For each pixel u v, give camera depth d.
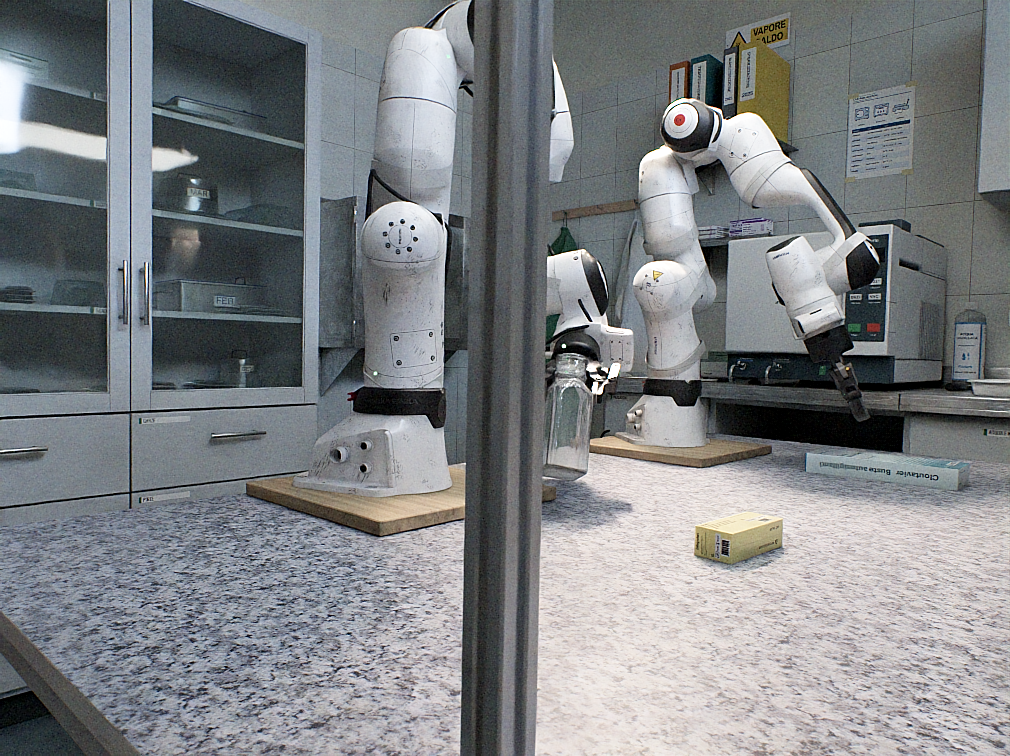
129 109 1.934
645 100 3.170
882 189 2.516
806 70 2.690
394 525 0.833
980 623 0.594
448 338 2.972
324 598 0.619
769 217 2.795
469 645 0.251
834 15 2.620
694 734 0.411
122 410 1.955
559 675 0.482
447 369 3.406
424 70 0.966
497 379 0.240
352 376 3.026
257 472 2.244
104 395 1.921
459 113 3.390
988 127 2.030
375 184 1.029
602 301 1.181
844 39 2.596
